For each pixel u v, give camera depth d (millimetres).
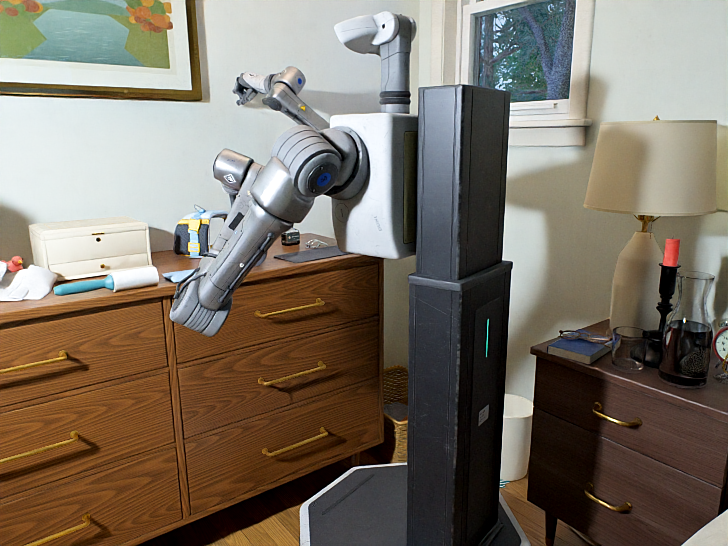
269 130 1960
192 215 1676
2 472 1229
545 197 1920
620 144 1361
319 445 1762
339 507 1417
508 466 1929
